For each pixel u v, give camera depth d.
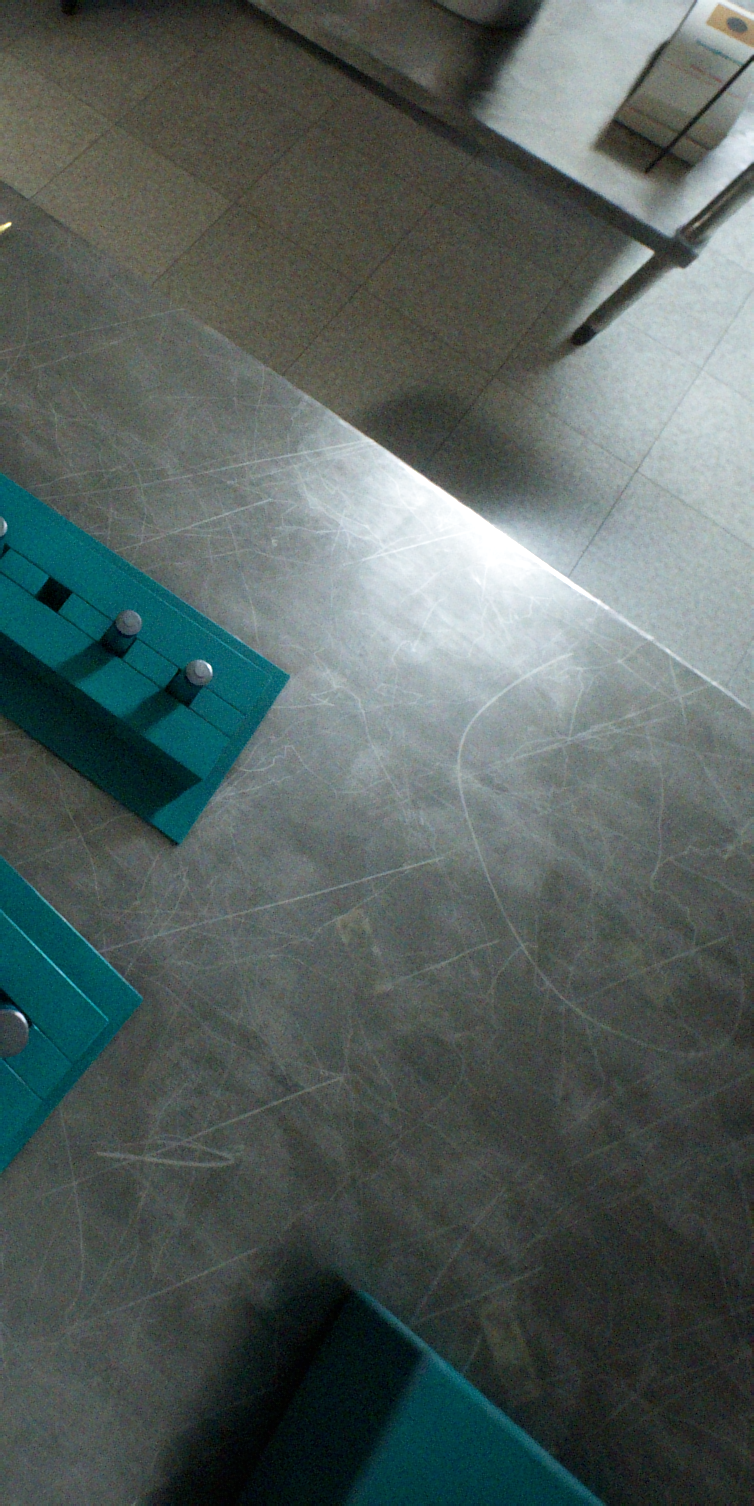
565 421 1.550
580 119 1.444
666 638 1.415
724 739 0.385
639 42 1.522
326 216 1.677
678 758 0.381
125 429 0.418
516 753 0.376
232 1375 0.293
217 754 0.339
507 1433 0.250
